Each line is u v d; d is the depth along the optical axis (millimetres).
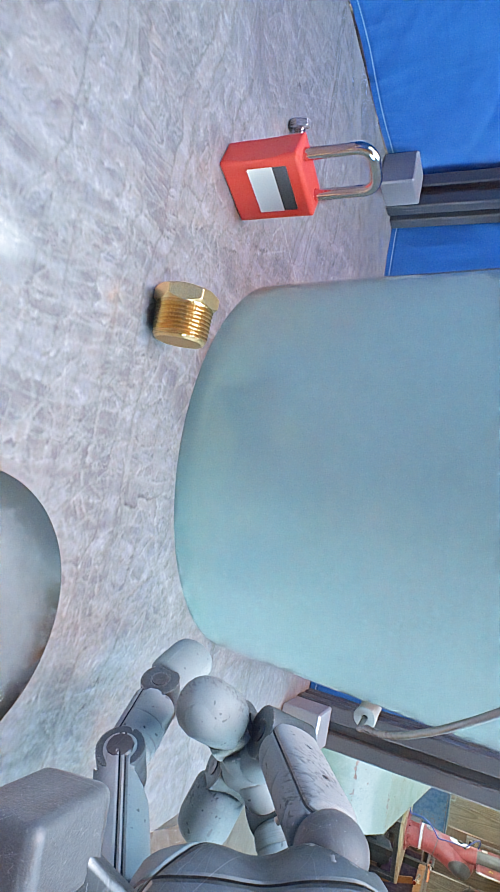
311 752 177
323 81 413
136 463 263
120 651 269
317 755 177
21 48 180
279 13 338
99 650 255
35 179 191
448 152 583
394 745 504
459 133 552
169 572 301
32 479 206
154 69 240
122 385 247
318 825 144
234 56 297
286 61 354
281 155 281
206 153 284
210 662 253
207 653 254
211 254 301
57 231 203
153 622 293
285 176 290
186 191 273
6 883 92
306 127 367
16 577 192
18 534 190
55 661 229
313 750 179
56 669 230
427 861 3802
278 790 165
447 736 502
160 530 288
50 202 198
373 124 541
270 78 337
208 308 253
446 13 440
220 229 306
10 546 188
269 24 328
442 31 456
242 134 315
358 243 543
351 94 473
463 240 618
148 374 263
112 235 229
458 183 592
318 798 152
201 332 252
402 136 571
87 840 106
